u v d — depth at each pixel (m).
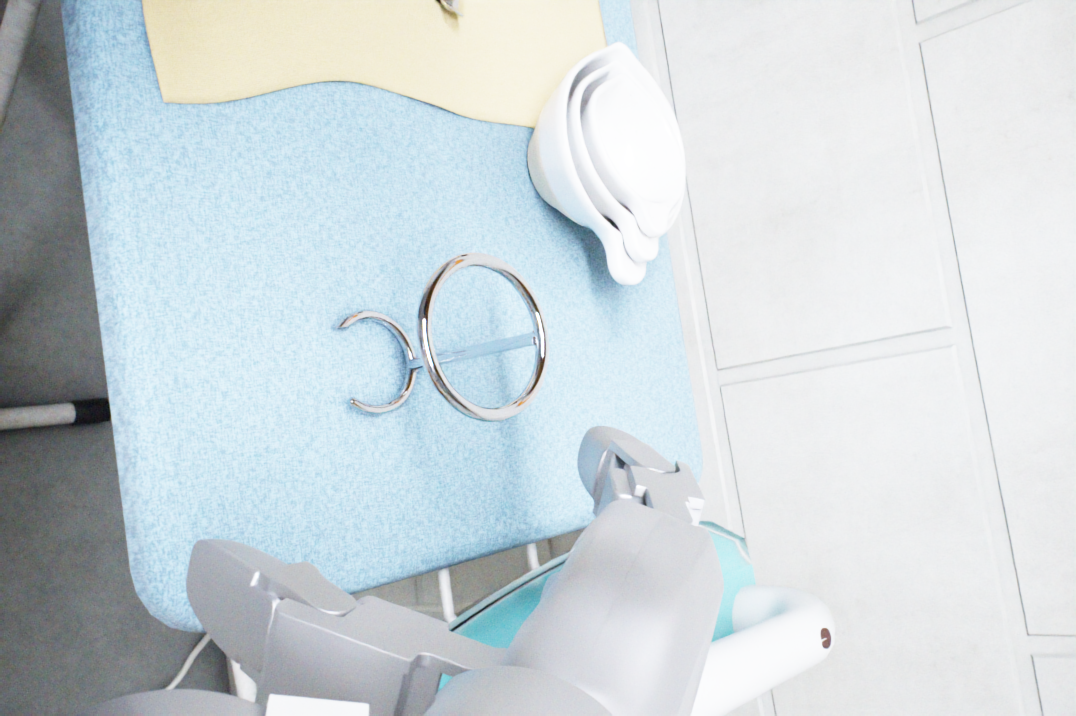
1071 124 0.633
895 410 0.714
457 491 0.511
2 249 1.191
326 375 0.465
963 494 0.687
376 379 0.485
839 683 0.754
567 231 0.607
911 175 0.699
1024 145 0.651
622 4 0.687
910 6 0.697
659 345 0.657
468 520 0.514
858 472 0.735
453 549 0.504
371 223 0.498
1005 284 0.663
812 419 0.756
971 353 0.681
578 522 0.577
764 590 0.573
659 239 0.676
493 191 0.565
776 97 0.762
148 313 0.409
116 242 0.407
